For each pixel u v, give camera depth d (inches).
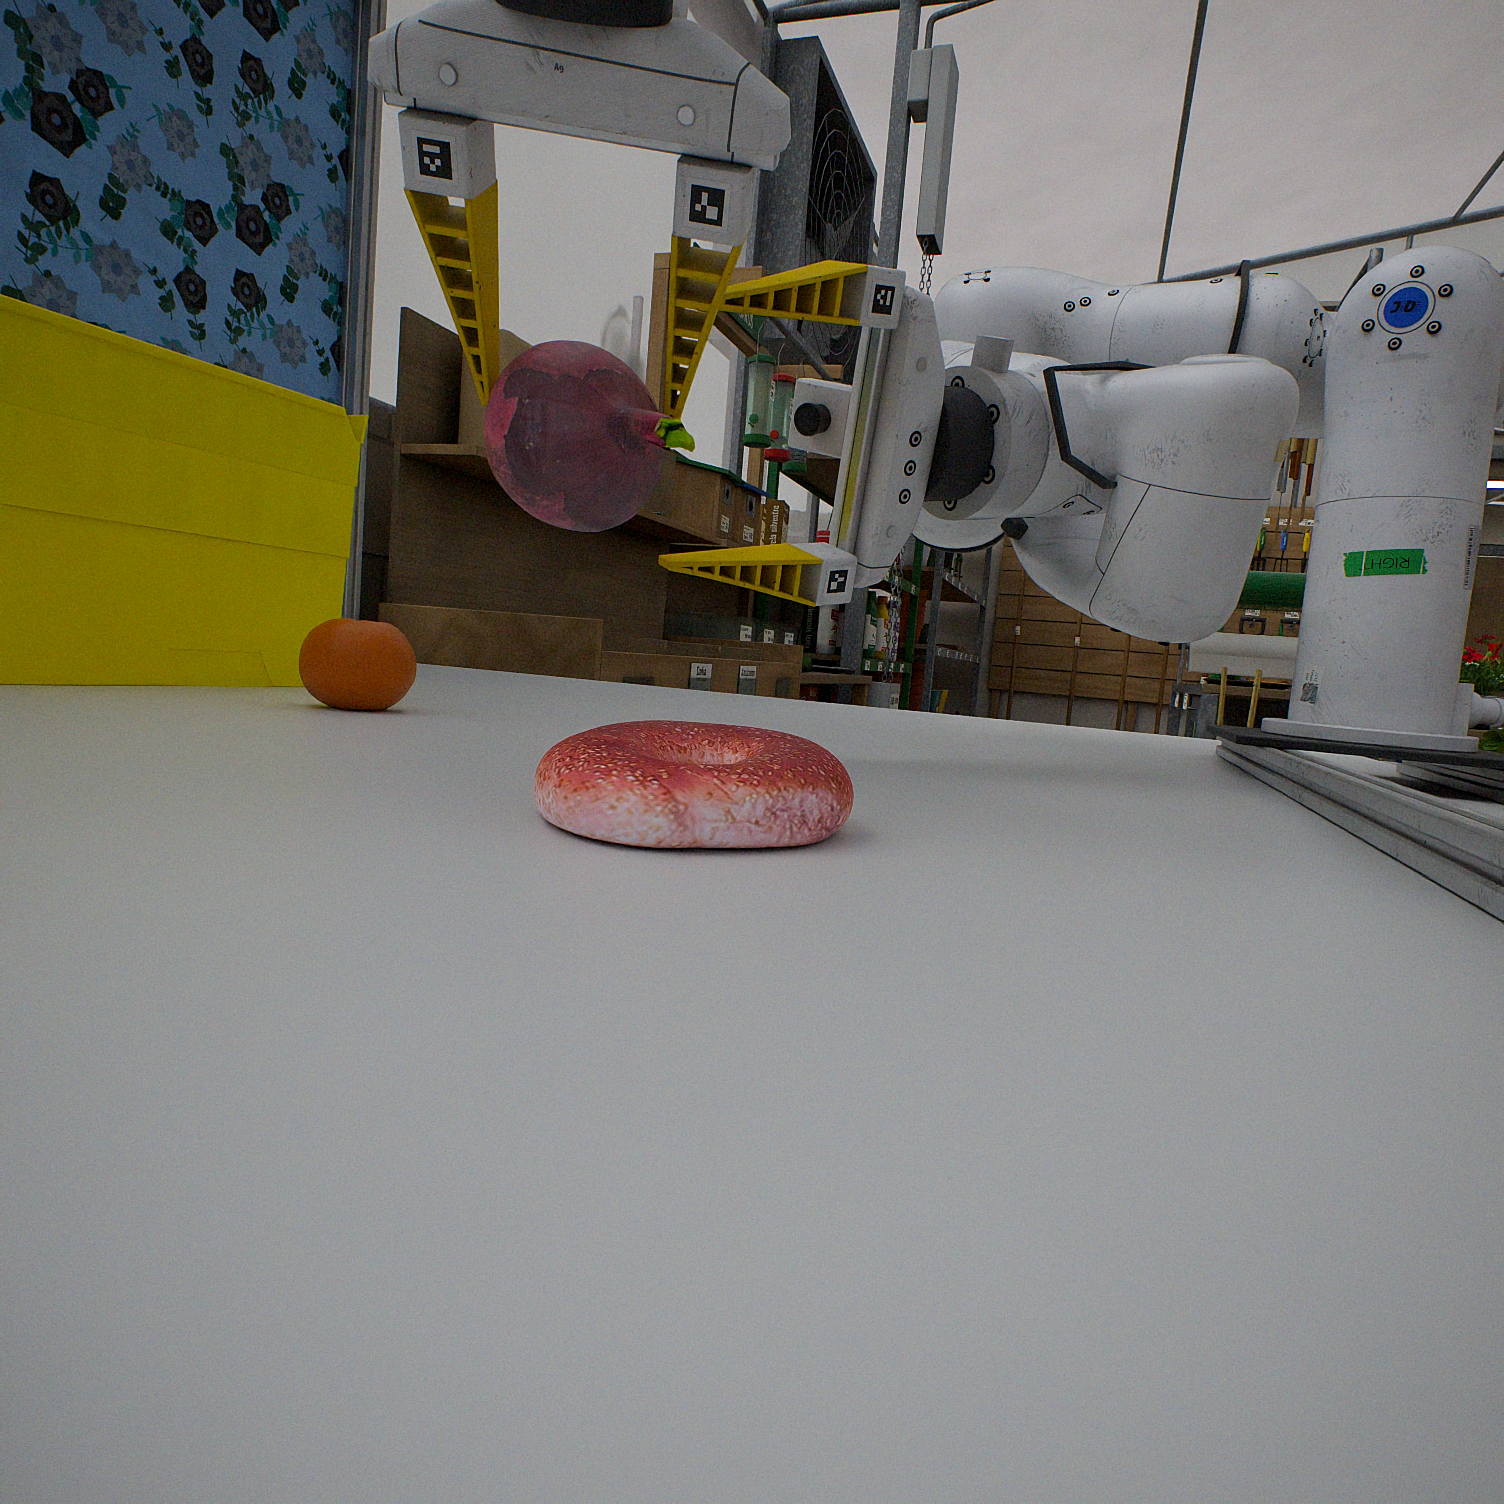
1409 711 25.27
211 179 46.94
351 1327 2.90
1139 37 150.26
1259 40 153.51
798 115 138.76
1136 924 8.62
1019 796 17.17
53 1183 3.49
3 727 15.20
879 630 161.47
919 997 6.23
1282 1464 2.68
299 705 23.23
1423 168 200.16
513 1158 3.91
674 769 10.18
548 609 80.72
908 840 11.87
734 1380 2.82
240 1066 4.51
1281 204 209.81
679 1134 4.22
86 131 41.22
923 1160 4.17
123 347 23.22
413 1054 4.79
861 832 12.16
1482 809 21.85
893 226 132.42
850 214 174.80
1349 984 7.32
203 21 45.67
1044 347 31.16
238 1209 3.43
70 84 40.42
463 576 69.62
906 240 208.69
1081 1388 2.90
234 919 6.66
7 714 16.87
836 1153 4.17
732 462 141.63
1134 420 19.86
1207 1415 2.83
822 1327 3.07
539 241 91.63
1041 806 16.07
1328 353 26.41
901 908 8.50
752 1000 5.93
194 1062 4.51
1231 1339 3.18
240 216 48.66
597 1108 4.39
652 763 10.26
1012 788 18.31
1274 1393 2.95
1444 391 24.47
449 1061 4.74
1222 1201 4.04
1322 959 7.97
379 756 15.46
